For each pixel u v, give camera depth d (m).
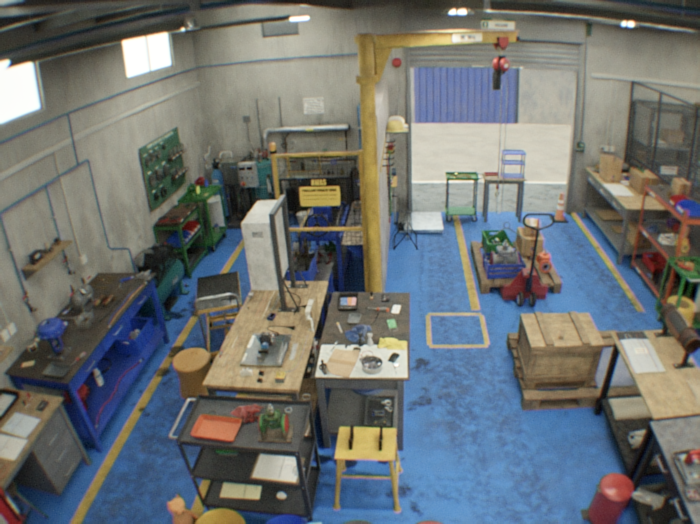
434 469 3.718
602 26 6.631
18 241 3.832
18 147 3.760
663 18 2.003
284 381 3.445
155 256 5.576
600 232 7.358
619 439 3.509
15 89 3.687
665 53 6.648
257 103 7.716
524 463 3.675
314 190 5.224
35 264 3.885
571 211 7.992
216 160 7.925
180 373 4.363
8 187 3.668
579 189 7.900
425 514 3.345
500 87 5.702
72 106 4.522
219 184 8.237
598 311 5.467
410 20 6.801
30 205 3.986
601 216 7.325
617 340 3.614
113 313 4.368
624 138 7.401
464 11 4.574
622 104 7.151
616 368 4.342
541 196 8.822
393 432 3.428
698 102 6.782
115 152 5.437
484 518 3.260
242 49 7.395
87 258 4.944
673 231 5.725
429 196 9.026
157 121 6.438
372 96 4.480
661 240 5.528
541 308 5.617
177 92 6.909
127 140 5.692
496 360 4.857
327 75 7.488
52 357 3.751
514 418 4.131
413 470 3.726
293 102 7.734
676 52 6.606
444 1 6.788
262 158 7.984
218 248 7.539
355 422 3.969
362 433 3.437
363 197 5.197
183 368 4.352
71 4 0.950
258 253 4.011
